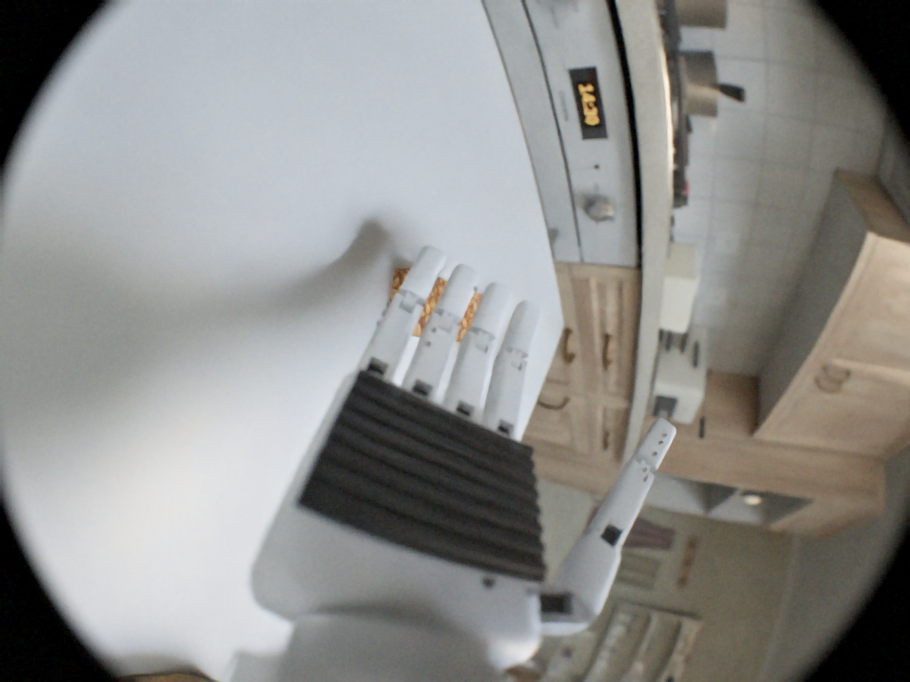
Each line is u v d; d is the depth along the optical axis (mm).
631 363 807
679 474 1223
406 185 224
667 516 2605
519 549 92
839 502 805
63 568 62
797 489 944
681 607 2038
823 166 585
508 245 368
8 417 53
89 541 77
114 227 87
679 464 1248
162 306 111
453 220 277
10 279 53
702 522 2432
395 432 104
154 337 109
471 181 290
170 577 109
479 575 81
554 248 645
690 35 559
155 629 94
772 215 799
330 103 160
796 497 1039
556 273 696
